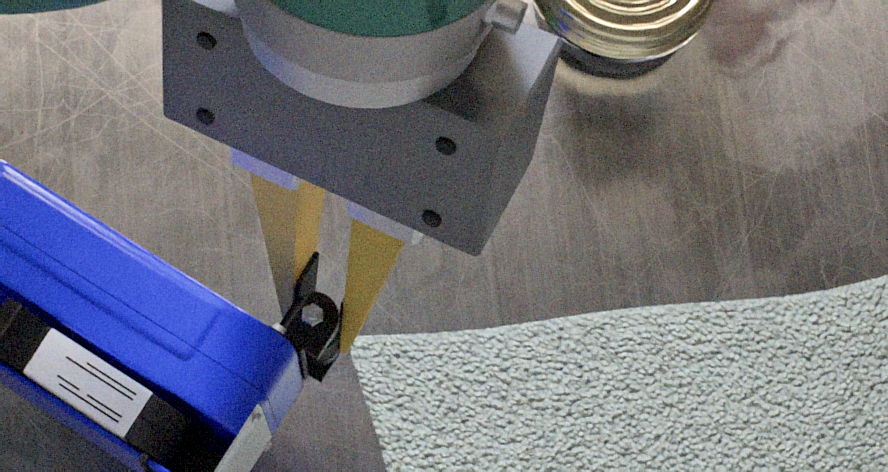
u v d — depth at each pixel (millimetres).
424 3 465
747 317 837
